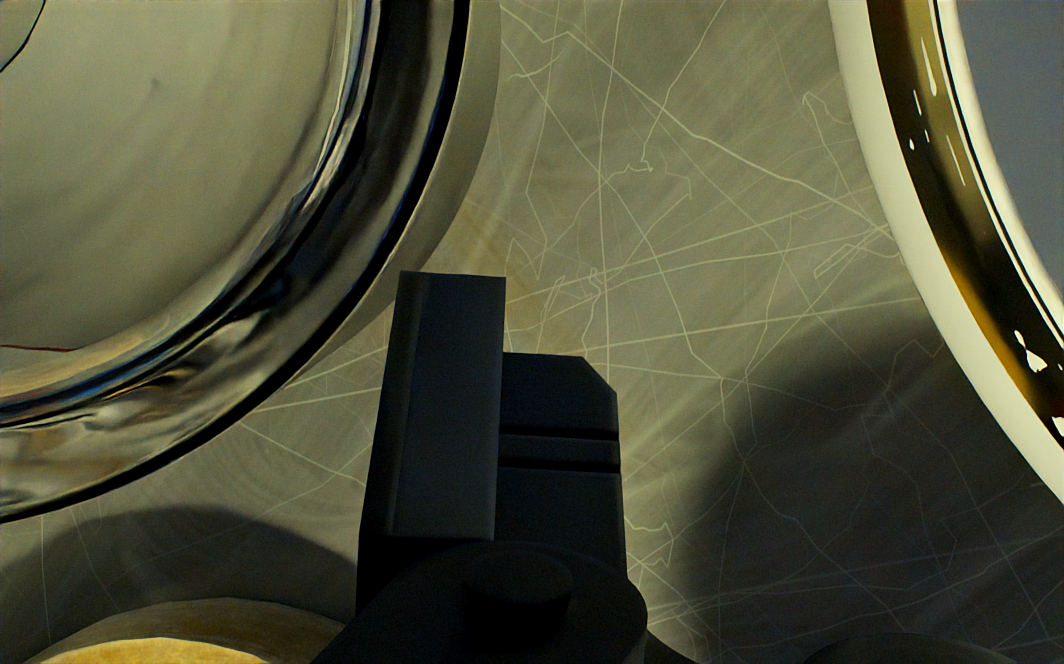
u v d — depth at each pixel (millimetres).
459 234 407
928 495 383
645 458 401
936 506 383
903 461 384
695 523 400
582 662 102
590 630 104
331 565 429
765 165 383
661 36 386
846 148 378
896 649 104
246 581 437
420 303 139
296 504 430
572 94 394
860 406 385
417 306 139
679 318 394
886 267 379
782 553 395
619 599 107
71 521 449
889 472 385
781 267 386
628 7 387
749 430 393
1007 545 380
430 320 137
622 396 401
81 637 426
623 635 104
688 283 392
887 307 380
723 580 400
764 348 389
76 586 452
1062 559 377
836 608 393
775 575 396
